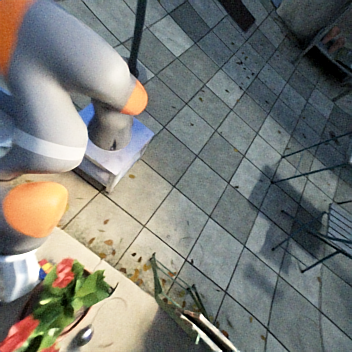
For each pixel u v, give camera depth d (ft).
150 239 4.906
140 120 5.883
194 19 8.418
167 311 2.449
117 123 3.279
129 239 4.723
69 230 4.323
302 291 6.197
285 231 6.719
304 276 6.410
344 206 8.328
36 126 1.464
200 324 2.187
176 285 4.815
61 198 1.786
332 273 6.873
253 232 6.194
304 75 10.562
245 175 6.836
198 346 2.958
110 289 2.739
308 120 9.456
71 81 1.449
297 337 5.656
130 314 2.745
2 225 1.638
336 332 6.167
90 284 1.798
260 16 10.490
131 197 5.050
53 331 1.830
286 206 7.111
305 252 6.751
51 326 1.714
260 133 7.854
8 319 2.395
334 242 5.167
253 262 5.852
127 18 6.945
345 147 9.805
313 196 7.854
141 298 2.847
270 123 8.297
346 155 9.617
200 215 5.656
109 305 2.686
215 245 5.545
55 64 1.387
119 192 4.974
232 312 5.149
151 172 5.486
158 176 5.530
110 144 3.637
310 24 10.883
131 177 5.194
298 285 6.213
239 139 7.288
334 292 6.632
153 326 2.808
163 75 6.811
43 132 1.475
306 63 10.954
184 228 5.342
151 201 5.221
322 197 8.033
